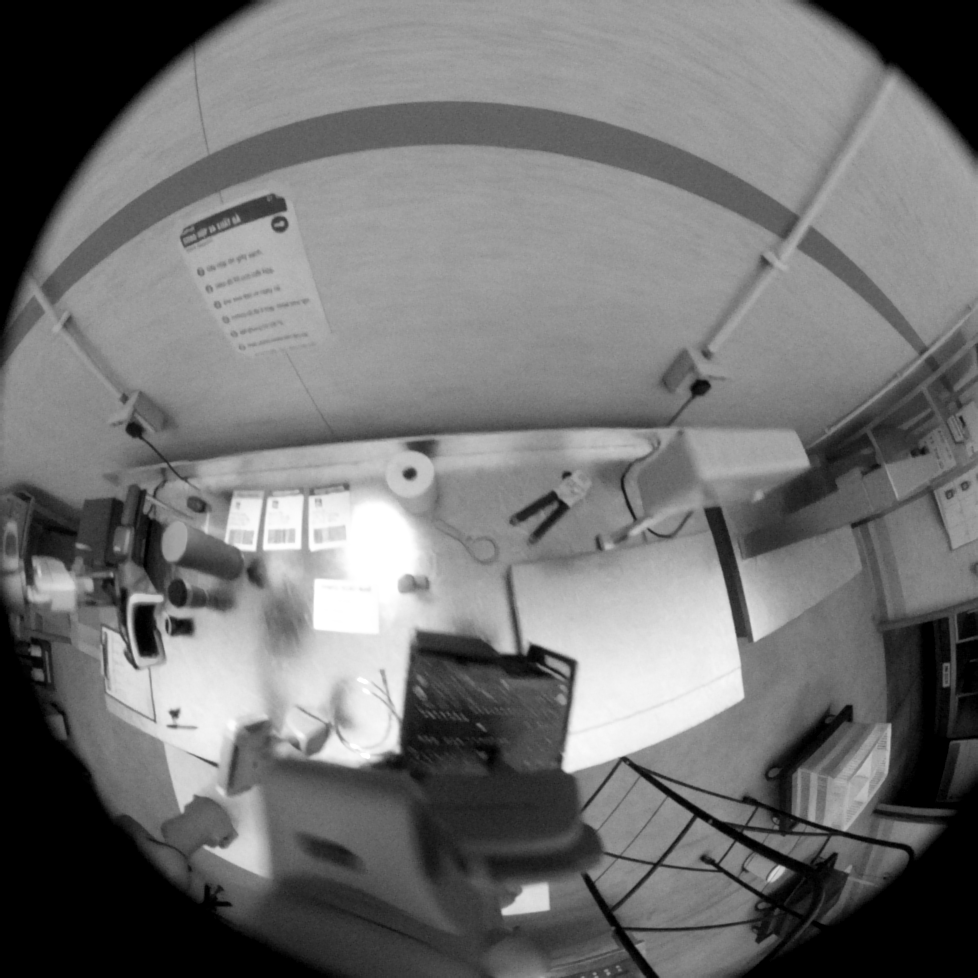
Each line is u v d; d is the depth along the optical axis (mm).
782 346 627
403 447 672
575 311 510
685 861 804
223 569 423
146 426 382
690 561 649
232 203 191
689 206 327
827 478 1104
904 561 1526
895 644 1602
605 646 546
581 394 741
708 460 281
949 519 1090
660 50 122
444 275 406
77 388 213
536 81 172
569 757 495
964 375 755
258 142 142
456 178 276
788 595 819
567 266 424
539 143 246
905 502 844
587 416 834
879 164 144
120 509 366
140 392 346
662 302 504
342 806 54
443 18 84
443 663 214
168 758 271
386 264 365
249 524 570
